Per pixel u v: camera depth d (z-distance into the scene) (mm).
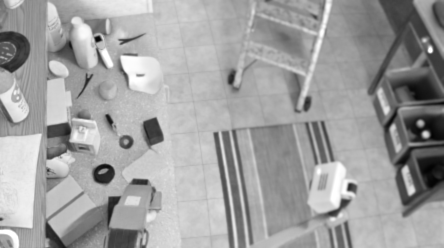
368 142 2263
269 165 2401
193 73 2773
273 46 2694
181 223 2422
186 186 2498
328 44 2586
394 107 2061
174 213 1554
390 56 2029
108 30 1899
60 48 1961
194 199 2455
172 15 2996
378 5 2586
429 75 2048
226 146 2520
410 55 2377
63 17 2002
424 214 1997
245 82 2650
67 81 1894
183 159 2566
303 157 2356
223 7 2917
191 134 2614
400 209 2054
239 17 2851
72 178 1598
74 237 1589
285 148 2410
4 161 1270
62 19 2014
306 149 2368
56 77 1917
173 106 2718
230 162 2476
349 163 2256
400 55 2399
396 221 2037
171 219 1548
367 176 2191
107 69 1868
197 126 2624
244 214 2335
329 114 2407
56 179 1727
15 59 1453
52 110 1731
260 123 2519
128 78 1824
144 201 1126
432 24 1626
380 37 2490
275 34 2725
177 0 3039
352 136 2310
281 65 2320
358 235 2086
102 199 1647
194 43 2860
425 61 2055
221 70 2728
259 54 2379
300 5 2433
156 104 1743
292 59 2309
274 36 2721
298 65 2284
